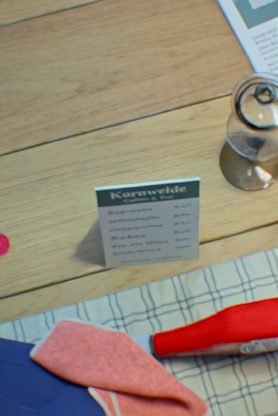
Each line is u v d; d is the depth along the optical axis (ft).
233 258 3.899
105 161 4.040
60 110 4.119
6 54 4.209
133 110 4.112
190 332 3.633
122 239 3.716
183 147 4.053
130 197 3.475
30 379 3.750
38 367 3.765
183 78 4.155
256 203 3.969
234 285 3.861
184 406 3.694
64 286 3.877
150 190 3.449
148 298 3.851
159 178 4.012
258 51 4.159
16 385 3.741
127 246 3.763
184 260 3.897
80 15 4.262
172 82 4.150
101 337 3.705
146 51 4.199
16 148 4.070
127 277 3.883
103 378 3.654
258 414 3.697
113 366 3.666
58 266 3.902
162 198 3.499
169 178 4.011
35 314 3.840
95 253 3.916
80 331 3.712
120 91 4.141
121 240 3.721
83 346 3.702
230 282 3.865
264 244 3.915
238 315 3.541
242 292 3.851
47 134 4.086
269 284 3.859
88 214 3.969
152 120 4.094
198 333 3.615
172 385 3.644
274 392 3.722
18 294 3.892
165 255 3.849
